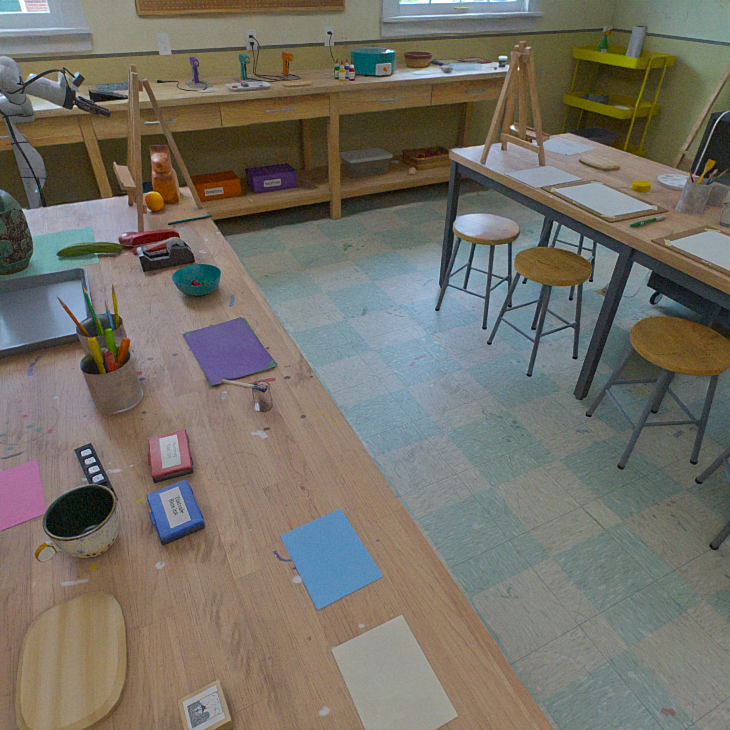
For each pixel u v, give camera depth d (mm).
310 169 4014
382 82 3345
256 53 3494
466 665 689
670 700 1328
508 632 1460
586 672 1379
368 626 728
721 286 1553
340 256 3302
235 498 900
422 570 796
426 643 711
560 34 4405
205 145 3668
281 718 639
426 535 1705
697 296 2657
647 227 1831
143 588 770
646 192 2109
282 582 779
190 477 935
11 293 1436
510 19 4123
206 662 690
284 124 3825
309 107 3253
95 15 3027
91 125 2807
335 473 945
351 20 3638
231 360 1199
